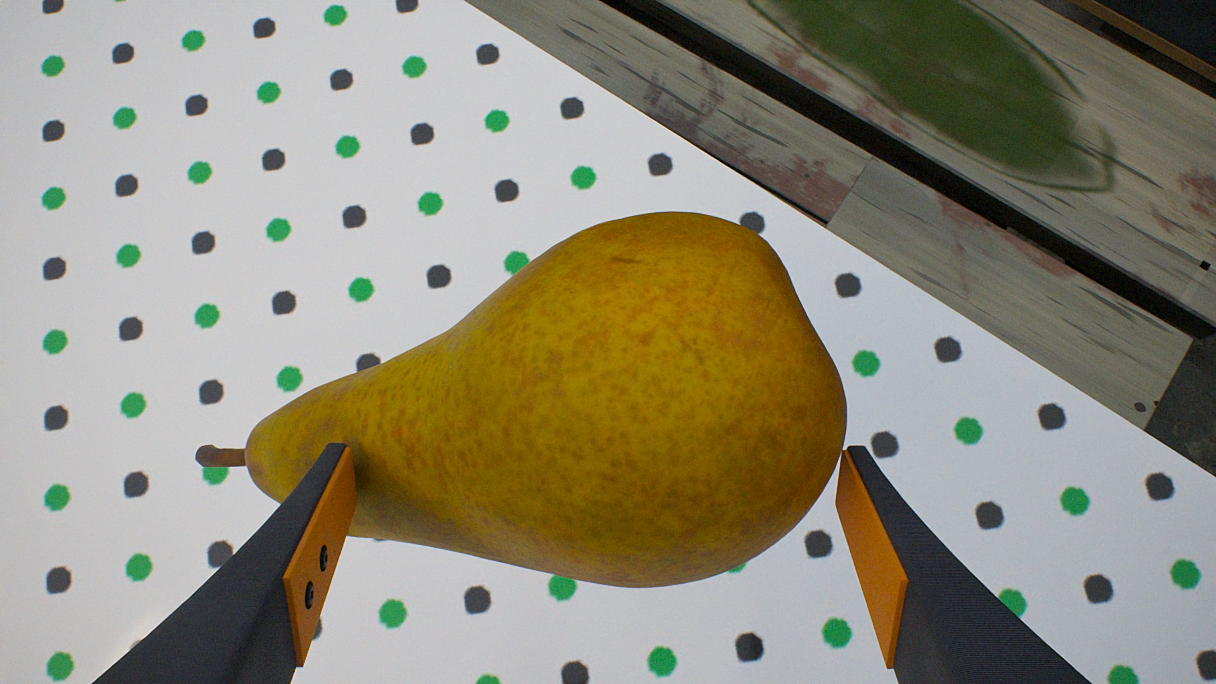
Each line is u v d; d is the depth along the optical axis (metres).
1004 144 1.061
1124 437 0.333
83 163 0.381
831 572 0.327
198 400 0.355
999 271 1.027
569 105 0.376
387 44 0.387
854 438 0.338
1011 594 0.322
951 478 0.333
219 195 0.375
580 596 0.330
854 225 1.048
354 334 0.358
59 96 0.389
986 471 0.333
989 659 0.142
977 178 1.053
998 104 1.073
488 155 0.372
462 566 0.335
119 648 0.334
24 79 0.392
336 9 0.392
